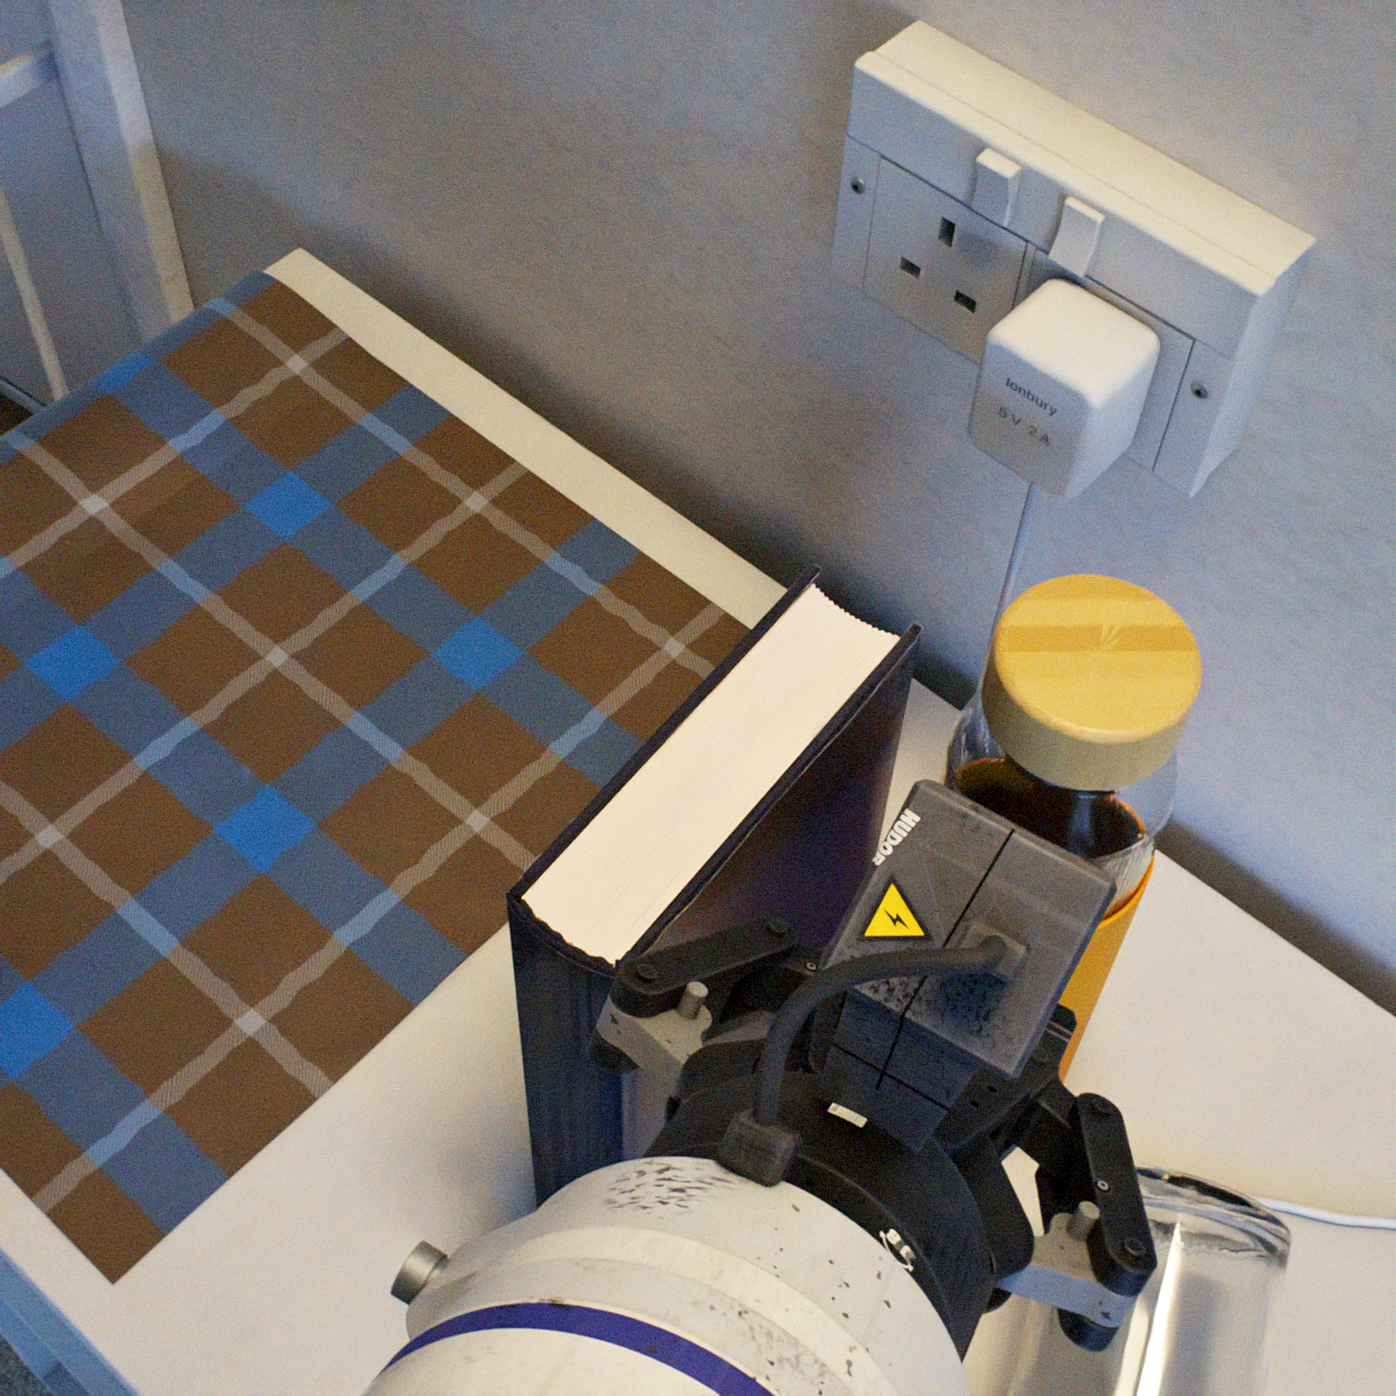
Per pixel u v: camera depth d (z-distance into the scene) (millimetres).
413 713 783
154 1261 653
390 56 826
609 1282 313
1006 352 576
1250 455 632
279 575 820
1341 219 552
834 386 758
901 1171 378
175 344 886
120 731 772
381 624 807
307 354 889
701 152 726
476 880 739
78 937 720
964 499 747
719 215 742
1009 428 596
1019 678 511
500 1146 681
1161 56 560
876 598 829
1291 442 617
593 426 899
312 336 895
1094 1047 712
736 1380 297
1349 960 760
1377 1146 694
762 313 761
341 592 816
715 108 705
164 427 859
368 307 914
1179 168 577
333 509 842
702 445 847
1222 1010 722
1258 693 700
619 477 860
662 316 808
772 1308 315
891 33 625
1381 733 670
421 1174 674
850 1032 377
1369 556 624
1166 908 746
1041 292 586
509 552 832
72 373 1707
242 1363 635
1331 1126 698
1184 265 558
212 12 903
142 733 771
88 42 967
